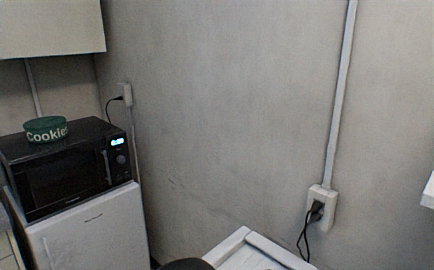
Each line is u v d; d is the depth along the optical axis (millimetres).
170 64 1214
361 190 761
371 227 768
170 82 1248
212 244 1355
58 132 1249
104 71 1694
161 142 1438
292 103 842
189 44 1095
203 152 1213
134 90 1495
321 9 710
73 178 1230
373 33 643
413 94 619
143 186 1731
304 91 804
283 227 999
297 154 877
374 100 679
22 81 1519
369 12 637
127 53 1446
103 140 1283
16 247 1164
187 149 1291
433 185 437
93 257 1350
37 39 1234
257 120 955
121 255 1473
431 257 681
